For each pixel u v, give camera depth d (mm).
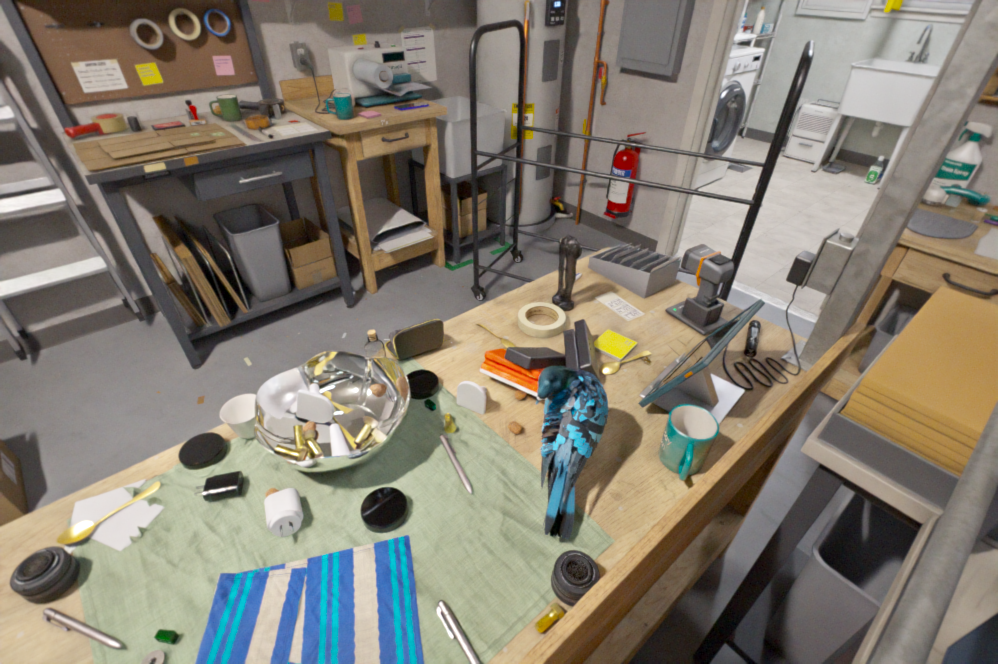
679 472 800
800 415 1104
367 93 2442
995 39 679
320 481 808
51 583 640
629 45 2598
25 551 708
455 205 2768
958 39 1864
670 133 2718
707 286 1113
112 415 1979
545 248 3173
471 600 662
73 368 2197
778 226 3492
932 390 668
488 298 2699
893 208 840
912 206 820
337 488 798
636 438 892
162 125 2025
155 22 2002
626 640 1137
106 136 1948
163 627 630
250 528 740
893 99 3776
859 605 897
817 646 1028
